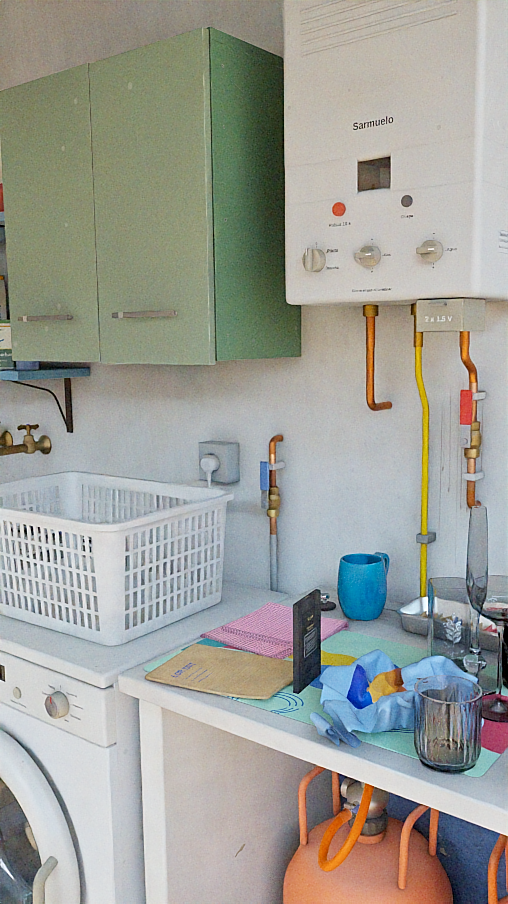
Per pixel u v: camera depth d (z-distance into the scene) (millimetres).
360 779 1004
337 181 1313
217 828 1414
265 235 1539
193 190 1421
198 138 1401
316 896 1377
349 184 1300
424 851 1438
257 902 1526
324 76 1304
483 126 1166
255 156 1498
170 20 1769
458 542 1496
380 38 1237
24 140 1685
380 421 1567
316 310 1626
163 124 1446
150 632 1469
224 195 1440
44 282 1699
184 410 1880
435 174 1210
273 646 1348
